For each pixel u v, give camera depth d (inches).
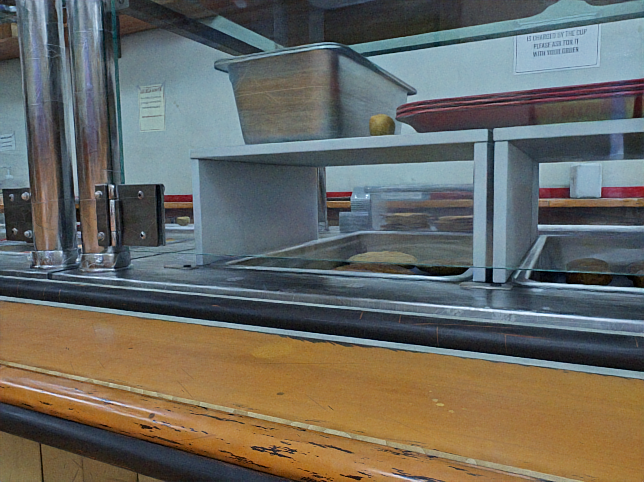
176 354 14.86
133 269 24.19
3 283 23.62
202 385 12.42
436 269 33.12
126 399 11.96
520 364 13.47
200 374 13.18
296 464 9.49
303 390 11.99
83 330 17.70
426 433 9.76
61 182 24.95
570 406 10.84
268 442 9.92
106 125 23.09
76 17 22.35
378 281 19.77
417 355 14.36
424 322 14.97
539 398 11.28
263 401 11.40
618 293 16.83
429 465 8.85
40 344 16.12
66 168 25.17
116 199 23.65
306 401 11.36
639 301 15.52
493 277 18.99
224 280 20.66
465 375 12.75
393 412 10.71
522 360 13.58
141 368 13.72
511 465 8.58
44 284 22.54
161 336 16.77
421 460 9.01
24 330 17.85
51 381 13.20
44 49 24.10
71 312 20.47
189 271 23.23
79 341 16.37
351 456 9.23
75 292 21.40
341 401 11.32
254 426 10.45
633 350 12.53
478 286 18.06
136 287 21.28
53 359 14.62
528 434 9.65
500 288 17.73
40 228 24.80
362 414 10.64
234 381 12.64
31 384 13.13
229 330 17.34
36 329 17.95
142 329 17.68
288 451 9.65
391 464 8.93
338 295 17.28
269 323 17.10
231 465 10.33
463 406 10.94
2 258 29.53
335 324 16.03
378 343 15.36
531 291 17.32
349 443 9.66
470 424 10.10
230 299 18.32
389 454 9.23
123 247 24.14
